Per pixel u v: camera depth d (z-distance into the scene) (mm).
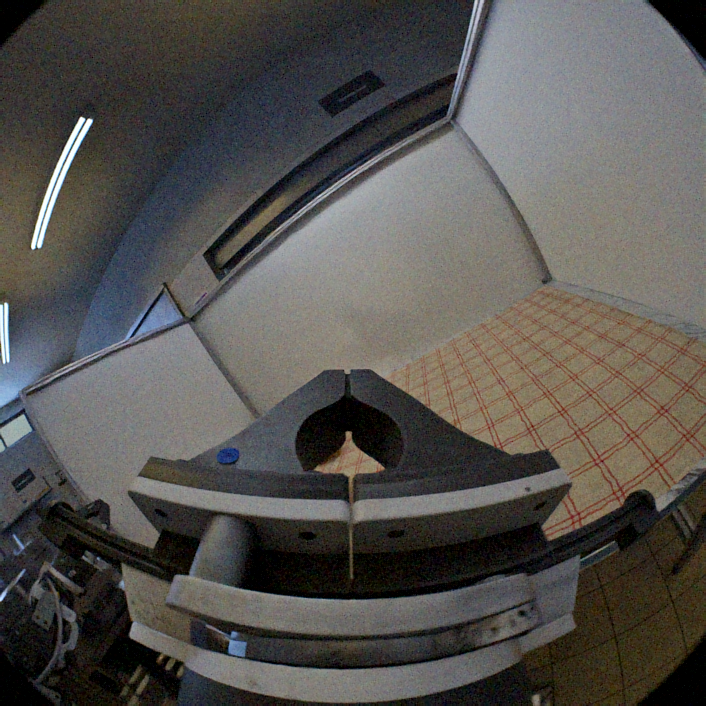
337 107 1417
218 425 1053
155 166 1631
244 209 1796
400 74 1240
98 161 1110
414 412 79
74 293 2083
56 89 371
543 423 362
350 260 951
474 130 633
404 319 981
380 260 930
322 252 962
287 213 1923
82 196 1244
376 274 949
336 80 1335
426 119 1476
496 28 210
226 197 1788
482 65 346
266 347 1140
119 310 2414
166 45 656
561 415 347
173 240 1996
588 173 327
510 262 828
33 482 1891
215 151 1670
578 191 395
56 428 473
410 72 1219
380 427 84
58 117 541
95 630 463
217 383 1164
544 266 786
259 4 676
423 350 1003
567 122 280
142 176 1618
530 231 757
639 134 147
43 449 2302
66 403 535
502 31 207
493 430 435
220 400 1131
